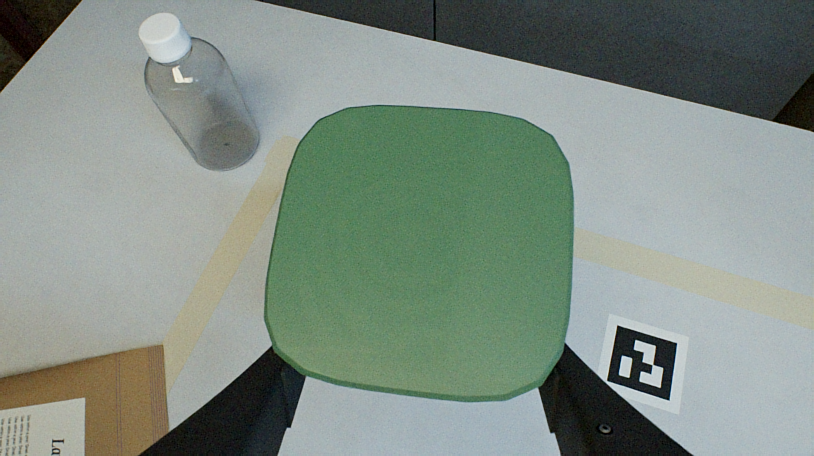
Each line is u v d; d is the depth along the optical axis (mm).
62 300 419
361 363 132
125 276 424
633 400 355
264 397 133
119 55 538
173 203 452
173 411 374
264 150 470
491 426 355
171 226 442
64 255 437
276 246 143
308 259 141
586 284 394
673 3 590
